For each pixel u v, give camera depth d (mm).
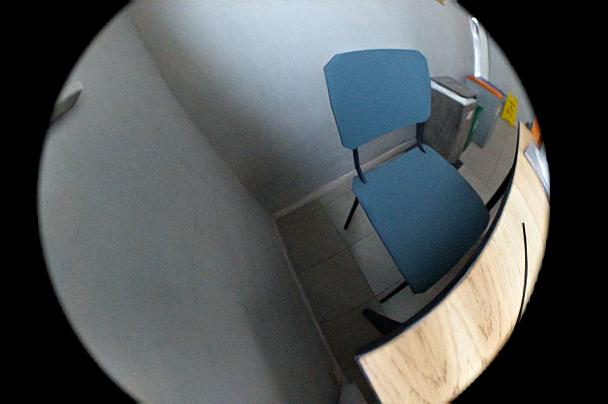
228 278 293
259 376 158
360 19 342
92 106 67
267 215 977
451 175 388
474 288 57
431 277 273
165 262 166
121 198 128
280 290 518
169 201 233
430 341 55
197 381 75
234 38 329
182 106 420
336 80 295
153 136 234
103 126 100
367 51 254
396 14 293
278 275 590
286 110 602
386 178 480
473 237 260
